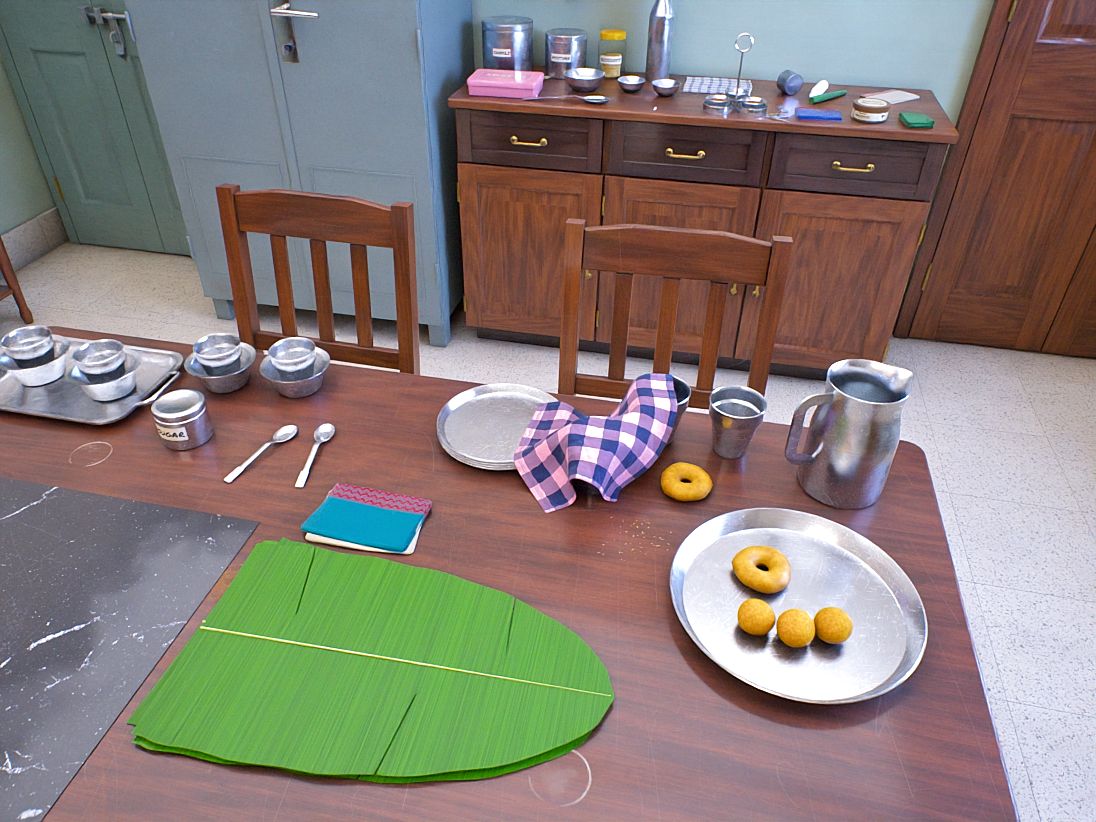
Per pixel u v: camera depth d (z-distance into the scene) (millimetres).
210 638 876
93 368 1205
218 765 768
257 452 1134
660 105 2283
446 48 2412
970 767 773
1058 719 1663
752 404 1146
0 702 820
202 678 834
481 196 2501
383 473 1115
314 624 892
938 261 2712
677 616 917
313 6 2214
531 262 2587
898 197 2224
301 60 2309
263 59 2332
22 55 3021
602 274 2555
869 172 2210
